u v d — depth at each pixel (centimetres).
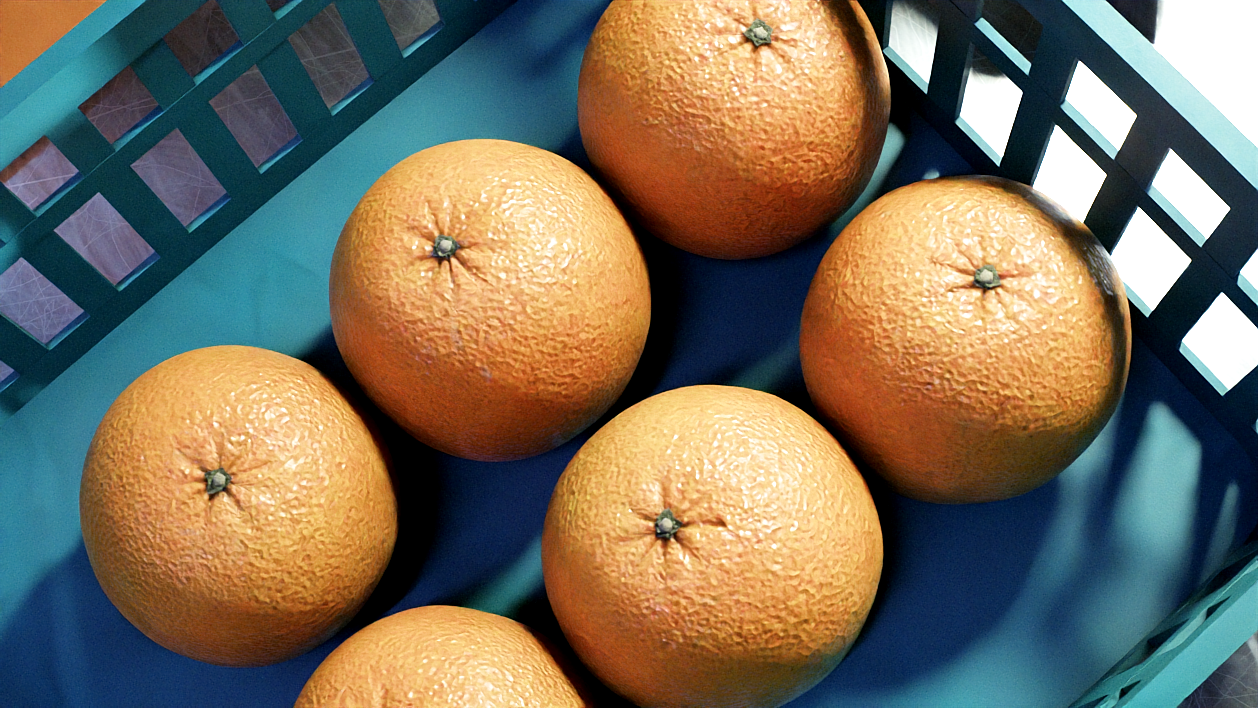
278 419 41.8
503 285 41.7
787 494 39.7
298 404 42.2
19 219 44.6
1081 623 44.7
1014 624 45.0
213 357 43.2
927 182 42.8
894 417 41.0
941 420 40.6
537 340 42.0
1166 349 45.8
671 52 42.8
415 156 44.3
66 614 48.0
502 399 42.4
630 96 43.4
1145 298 47.4
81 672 47.5
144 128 45.3
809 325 42.9
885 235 41.4
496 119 50.7
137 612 42.3
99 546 42.2
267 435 41.5
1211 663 34.8
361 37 48.4
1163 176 48.3
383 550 43.6
